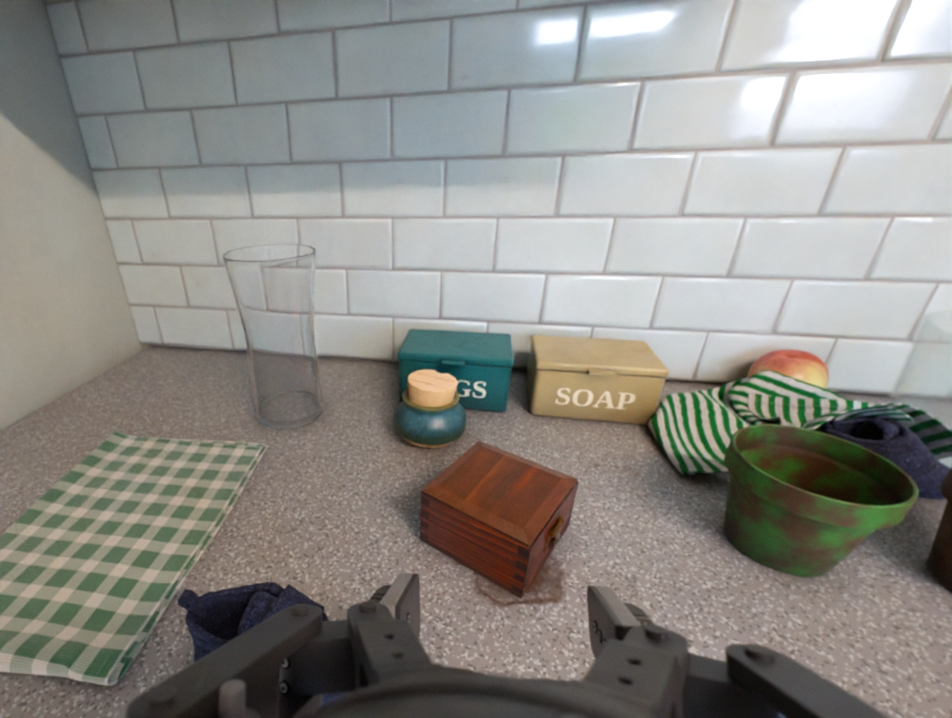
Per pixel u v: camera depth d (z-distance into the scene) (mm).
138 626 338
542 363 572
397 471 510
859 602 348
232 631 331
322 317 771
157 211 756
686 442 532
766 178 549
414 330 689
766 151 538
